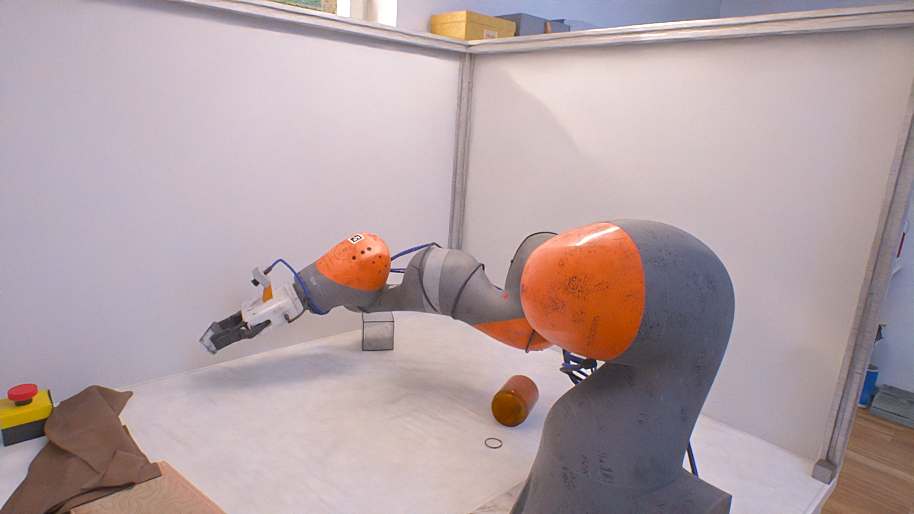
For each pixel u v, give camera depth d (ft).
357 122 4.331
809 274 3.140
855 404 3.016
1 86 2.858
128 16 3.164
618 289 1.832
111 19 3.113
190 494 2.491
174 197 3.542
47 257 3.152
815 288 3.126
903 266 9.855
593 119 4.065
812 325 3.158
